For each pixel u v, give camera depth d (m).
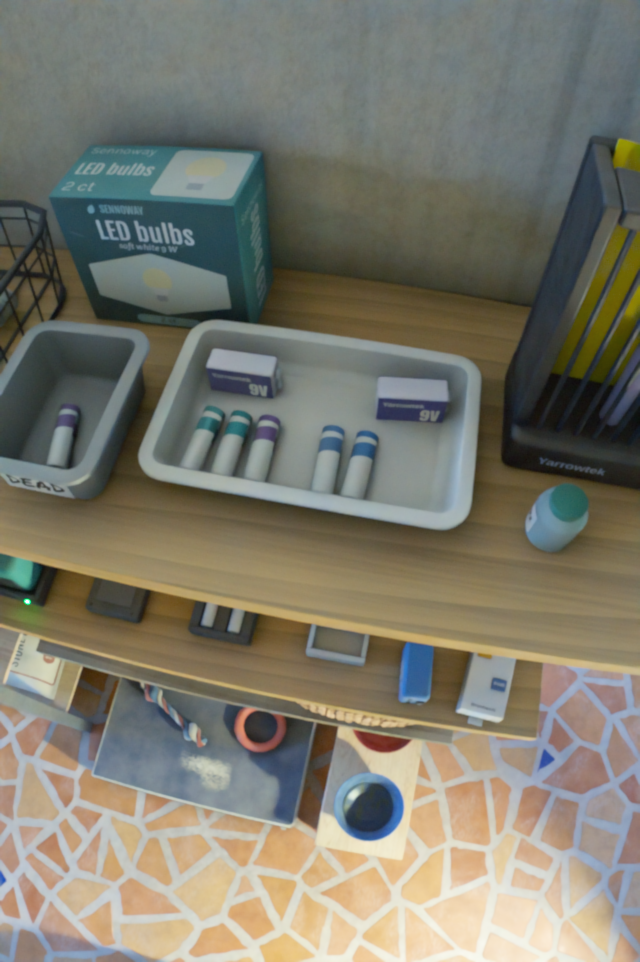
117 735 1.570
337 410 0.412
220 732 1.583
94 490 0.369
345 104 0.353
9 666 1.238
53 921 1.376
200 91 0.359
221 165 0.368
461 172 0.381
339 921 1.407
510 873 1.463
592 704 1.691
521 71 0.309
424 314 0.463
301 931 1.393
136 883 1.444
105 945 1.353
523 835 1.514
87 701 1.693
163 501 0.383
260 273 0.436
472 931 1.387
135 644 0.674
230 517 0.378
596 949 1.343
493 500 0.384
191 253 0.385
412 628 0.344
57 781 1.573
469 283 0.465
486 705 0.617
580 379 0.389
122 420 0.384
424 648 0.637
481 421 0.414
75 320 0.462
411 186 0.399
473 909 1.417
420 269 0.464
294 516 0.378
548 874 1.457
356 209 0.426
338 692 0.651
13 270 0.382
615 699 1.696
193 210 0.353
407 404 0.391
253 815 1.475
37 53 0.342
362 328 0.455
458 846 1.505
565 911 1.402
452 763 1.619
